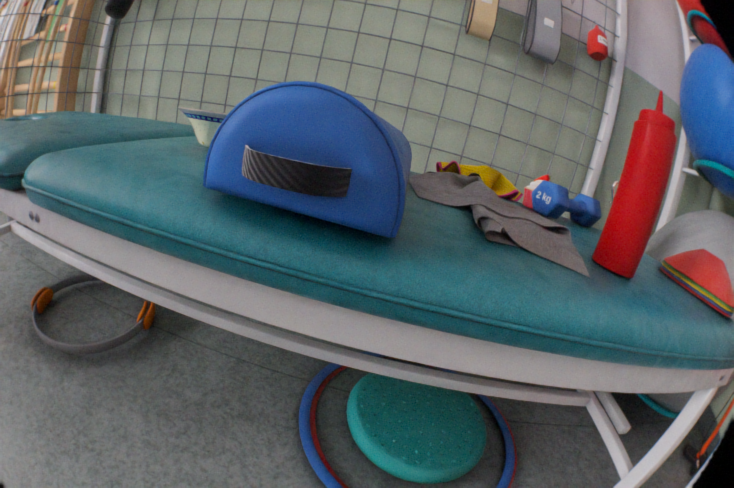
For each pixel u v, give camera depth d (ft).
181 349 2.250
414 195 1.252
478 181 1.644
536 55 2.465
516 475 1.693
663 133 0.682
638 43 2.354
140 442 1.419
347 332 0.792
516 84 2.852
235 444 1.639
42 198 0.745
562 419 2.243
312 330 0.805
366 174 0.590
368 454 1.679
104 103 3.508
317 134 0.585
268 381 2.205
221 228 0.697
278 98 0.582
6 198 0.870
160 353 2.138
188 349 2.274
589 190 2.941
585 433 2.067
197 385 1.978
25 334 1.686
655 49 2.301
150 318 2.336
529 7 2.545
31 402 1.235
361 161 0.584
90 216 0.729
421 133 3.169
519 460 1.822
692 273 0.946
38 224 0.865
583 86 2.713
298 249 0.686
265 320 0.817
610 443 1.394
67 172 0.750
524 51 2.545
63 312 2.107
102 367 1.802
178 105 3.301
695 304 0.802
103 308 2.357
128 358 1.976
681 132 2.442
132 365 1.932
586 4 2.371
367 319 0.772
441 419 1.923
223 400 1.928
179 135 1.949
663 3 1.944
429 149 3.209
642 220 0.779
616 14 2.285
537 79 2.794
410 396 2.102
